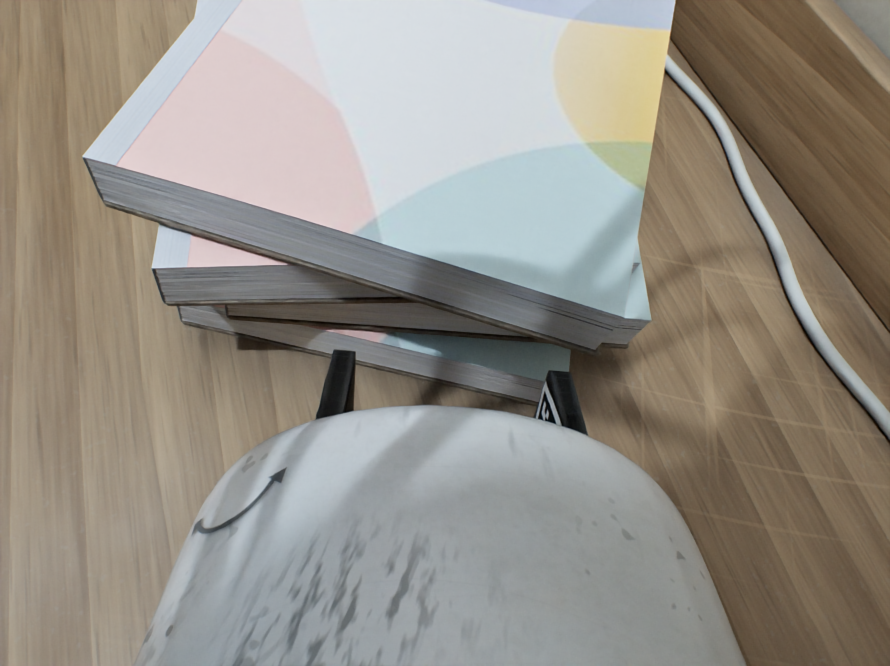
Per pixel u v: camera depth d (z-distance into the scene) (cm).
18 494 13.2
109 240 16.6
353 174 11.0
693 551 7.3
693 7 24.2
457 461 6.7
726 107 23.9
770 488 16.6
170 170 10.7
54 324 15.2
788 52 20.9
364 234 10.4
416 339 15.1
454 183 11.2
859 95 19.0
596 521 6.5
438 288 11.1
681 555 6.9
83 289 15.8
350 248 10.8
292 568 5.7
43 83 18.7
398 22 13.2
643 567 6.3
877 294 20.1
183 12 21.3
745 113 23.1
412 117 11.9
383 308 14.0
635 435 16.6
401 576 5.5
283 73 12.1
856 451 17.7
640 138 12.3
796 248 21.2
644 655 5.4
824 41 19.6
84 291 15.7
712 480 16.4
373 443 7.0
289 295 12.9
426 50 12.8
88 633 12.3
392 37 12.9
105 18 20.5
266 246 11.6
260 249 11.6
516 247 10.6
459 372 15.6
